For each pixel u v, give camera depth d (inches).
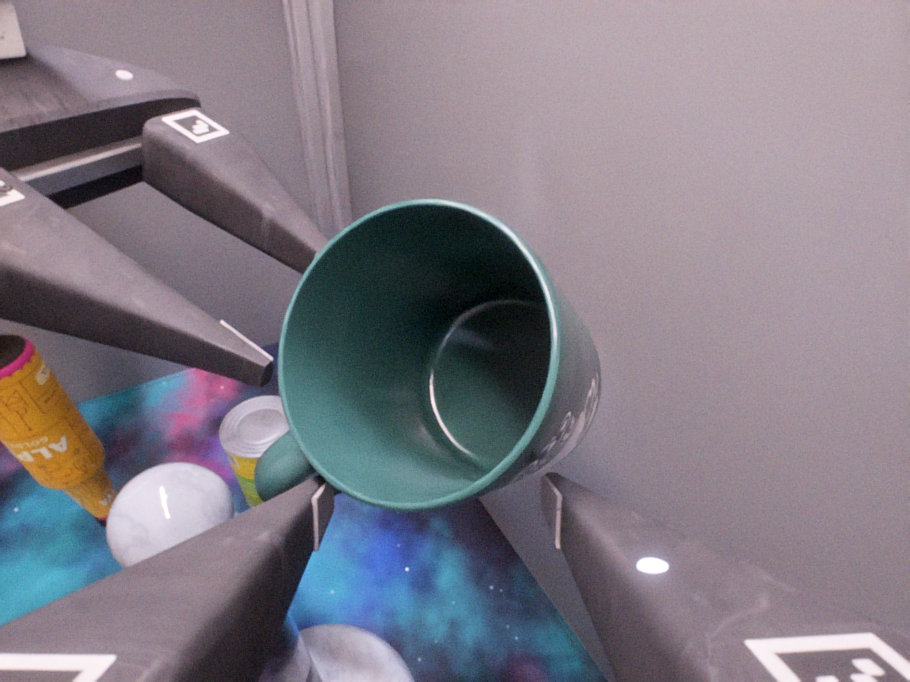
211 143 7.74
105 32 16.23
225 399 24.37
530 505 16.96
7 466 20.67
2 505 19.31
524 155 11.48
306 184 23.23
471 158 13.42
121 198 19.46
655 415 10.46
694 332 8.94
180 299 5.84
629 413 11.15
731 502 9.40
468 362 8.83
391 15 14.68
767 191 7.06
